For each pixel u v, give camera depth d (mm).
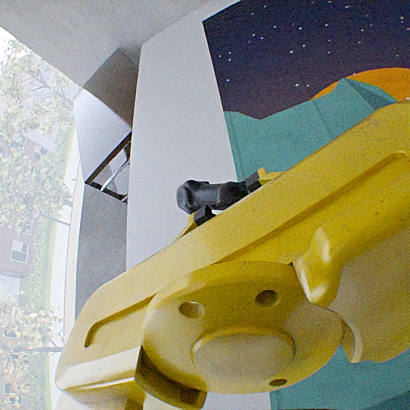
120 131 1283
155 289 98
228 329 61
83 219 1992
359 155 76
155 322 64
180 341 67
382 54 289
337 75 321
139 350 71
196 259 96
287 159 324
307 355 67
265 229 82
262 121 367
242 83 418
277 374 73
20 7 1360
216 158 391
